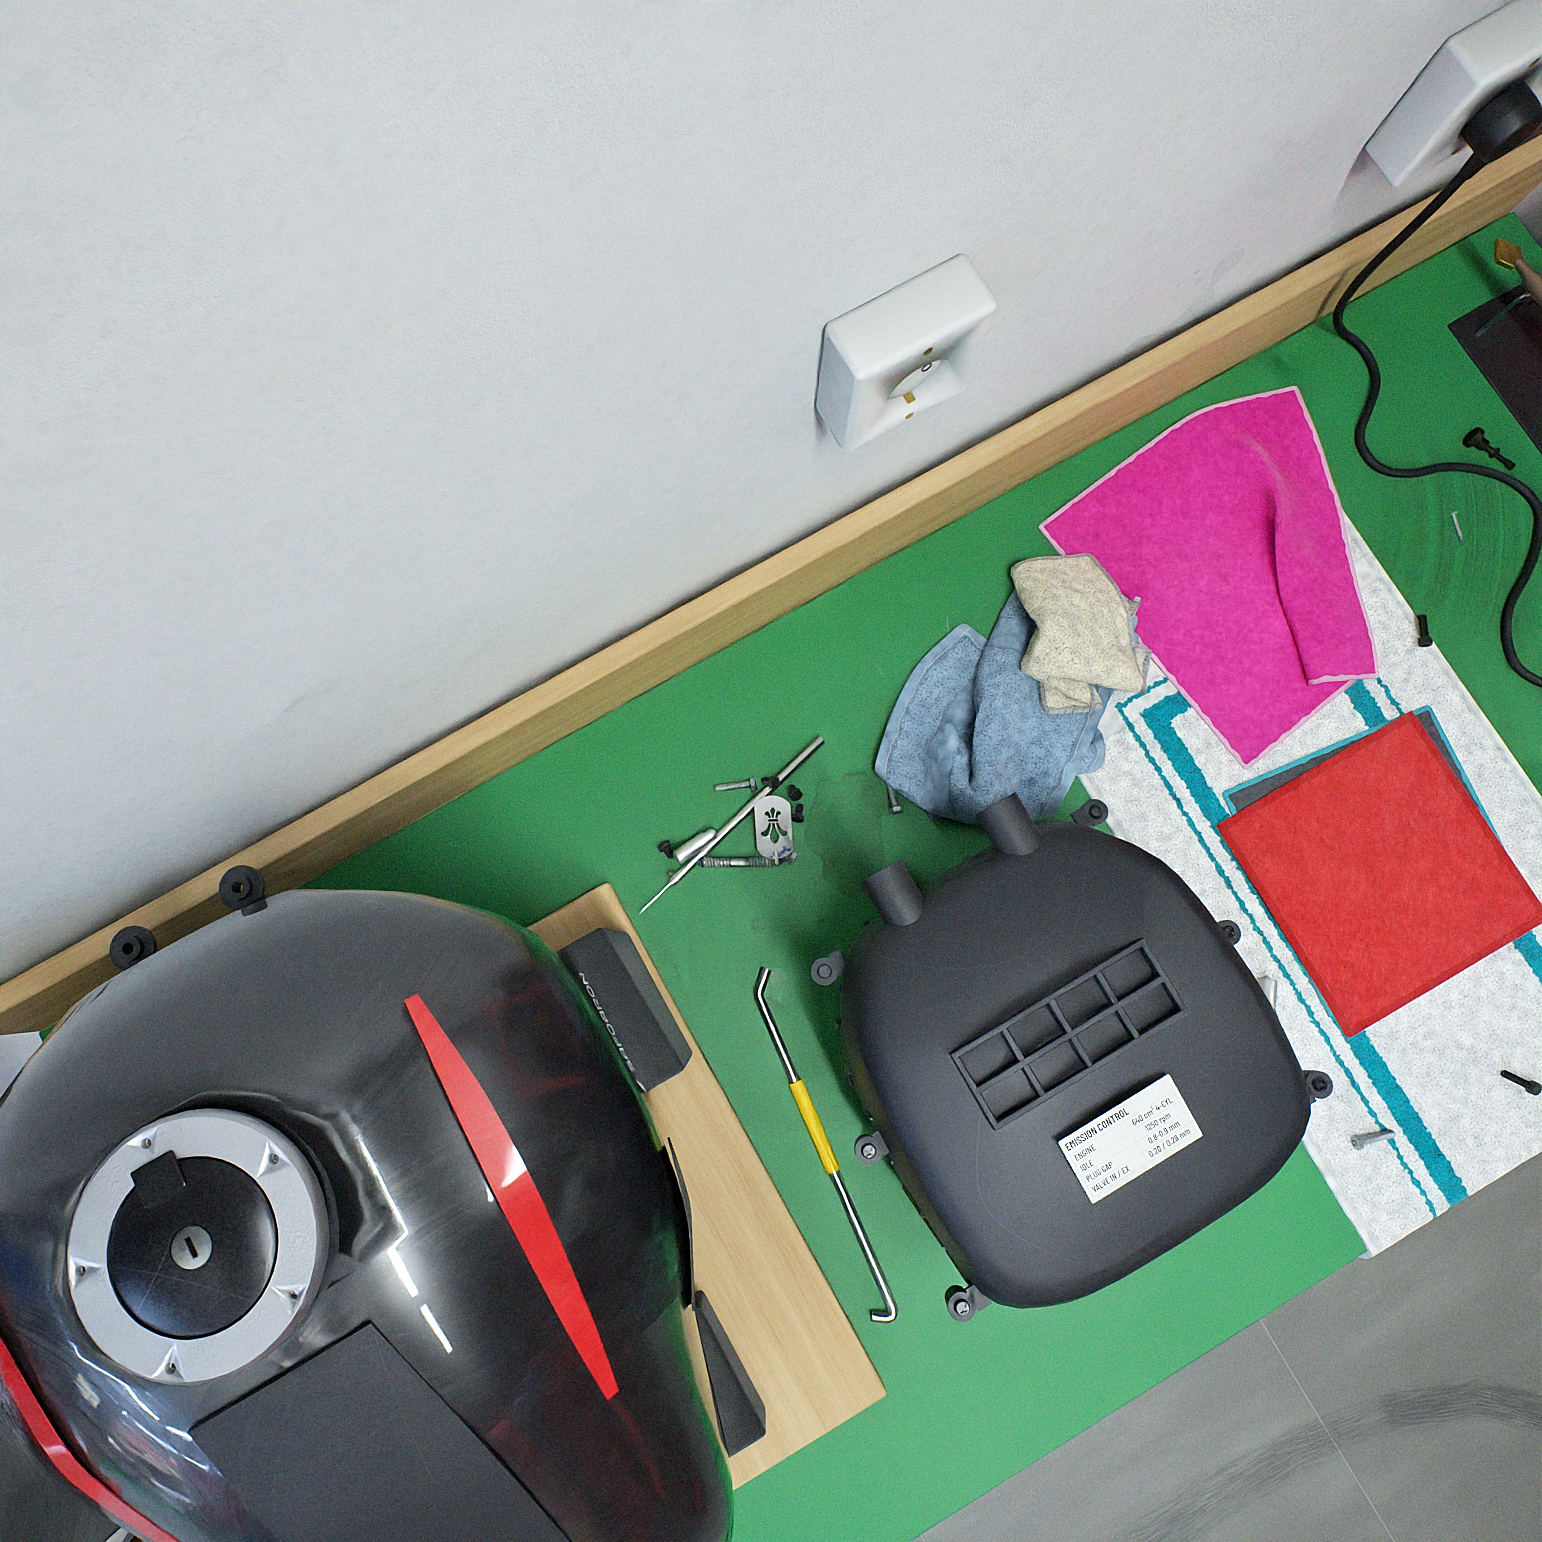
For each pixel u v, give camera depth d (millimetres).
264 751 648
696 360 504
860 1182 798
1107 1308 783
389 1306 477
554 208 366
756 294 480
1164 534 872
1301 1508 1566
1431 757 835
